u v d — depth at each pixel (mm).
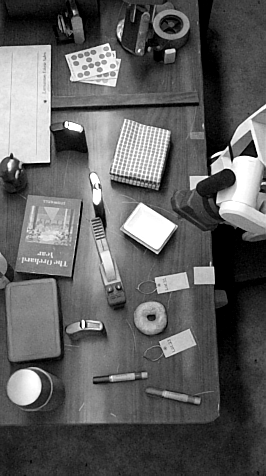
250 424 2018
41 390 1056
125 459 1976
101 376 1339
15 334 1316
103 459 1976
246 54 2543
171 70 1641
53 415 1322
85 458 1977
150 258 1451
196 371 1358
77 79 1623
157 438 2000
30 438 1997
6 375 1352
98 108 1593
